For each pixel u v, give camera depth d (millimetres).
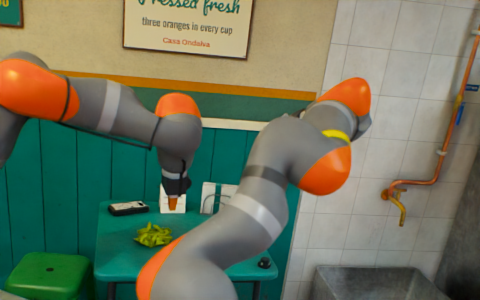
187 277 963
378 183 2429
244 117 2188
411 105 2280
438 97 2284
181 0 1938
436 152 2397
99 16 1929
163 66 2045
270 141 1083
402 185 2454
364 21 2087
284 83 2152
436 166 2438
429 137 2364
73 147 2119
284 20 2040
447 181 2484
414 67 2205
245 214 1023
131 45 1980
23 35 1917
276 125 1099
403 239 2595
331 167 1076
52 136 2086
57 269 1995
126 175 2208
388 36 2129
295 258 2543
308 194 2396
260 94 2155
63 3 1891
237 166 2270
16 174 2132
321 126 1202
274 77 2134
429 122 2331
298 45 2091
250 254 1060
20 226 2235
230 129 2191
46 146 2100
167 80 2070
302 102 2199
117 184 2220
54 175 2159
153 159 2196
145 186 2244
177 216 1938
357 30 2098
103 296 2457
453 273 2580
